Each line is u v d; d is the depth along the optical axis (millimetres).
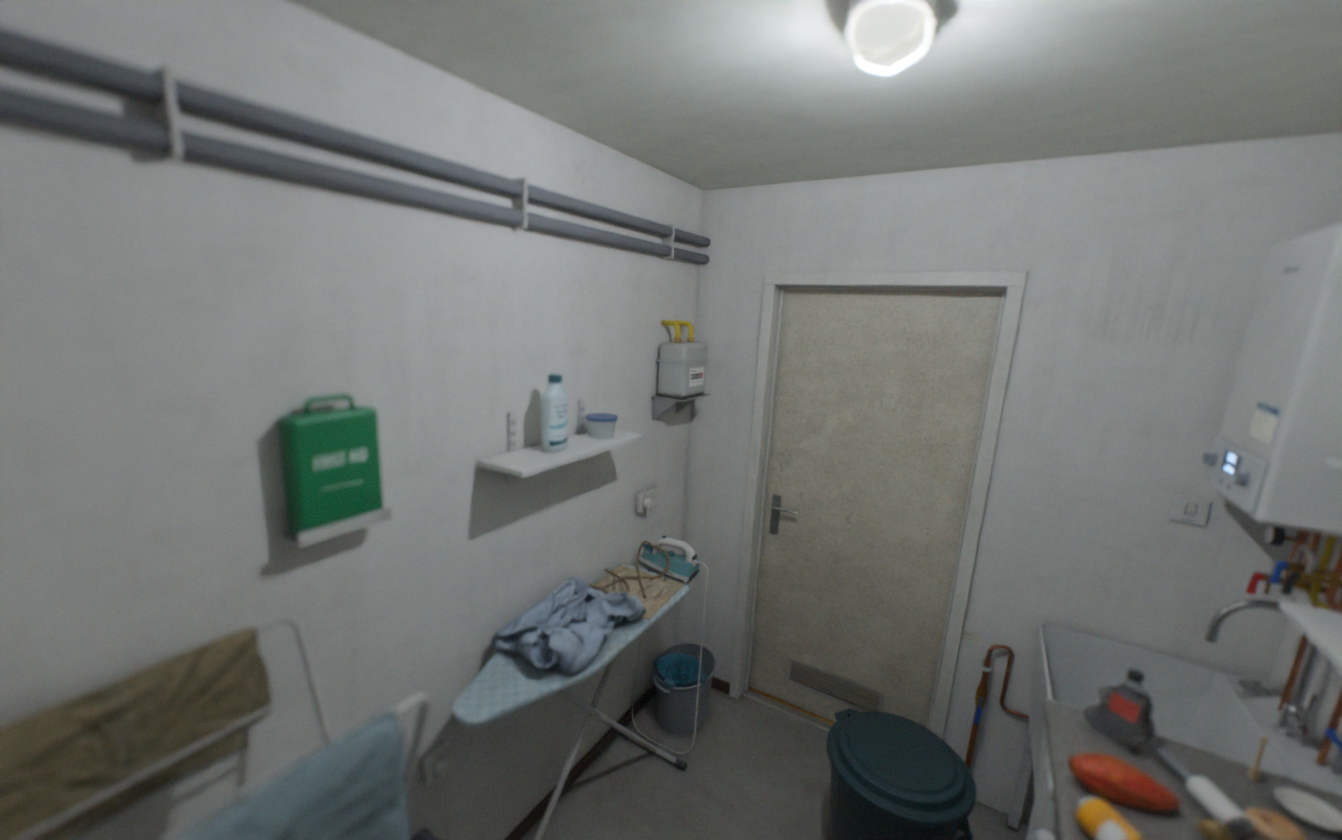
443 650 1593
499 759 1876
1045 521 1985
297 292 1123
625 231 2040
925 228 2047
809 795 2260
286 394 1134
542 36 1133
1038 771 1654
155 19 886
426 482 1458
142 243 912
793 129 1635
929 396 2216
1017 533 2038
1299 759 1410
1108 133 1564
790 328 2480
